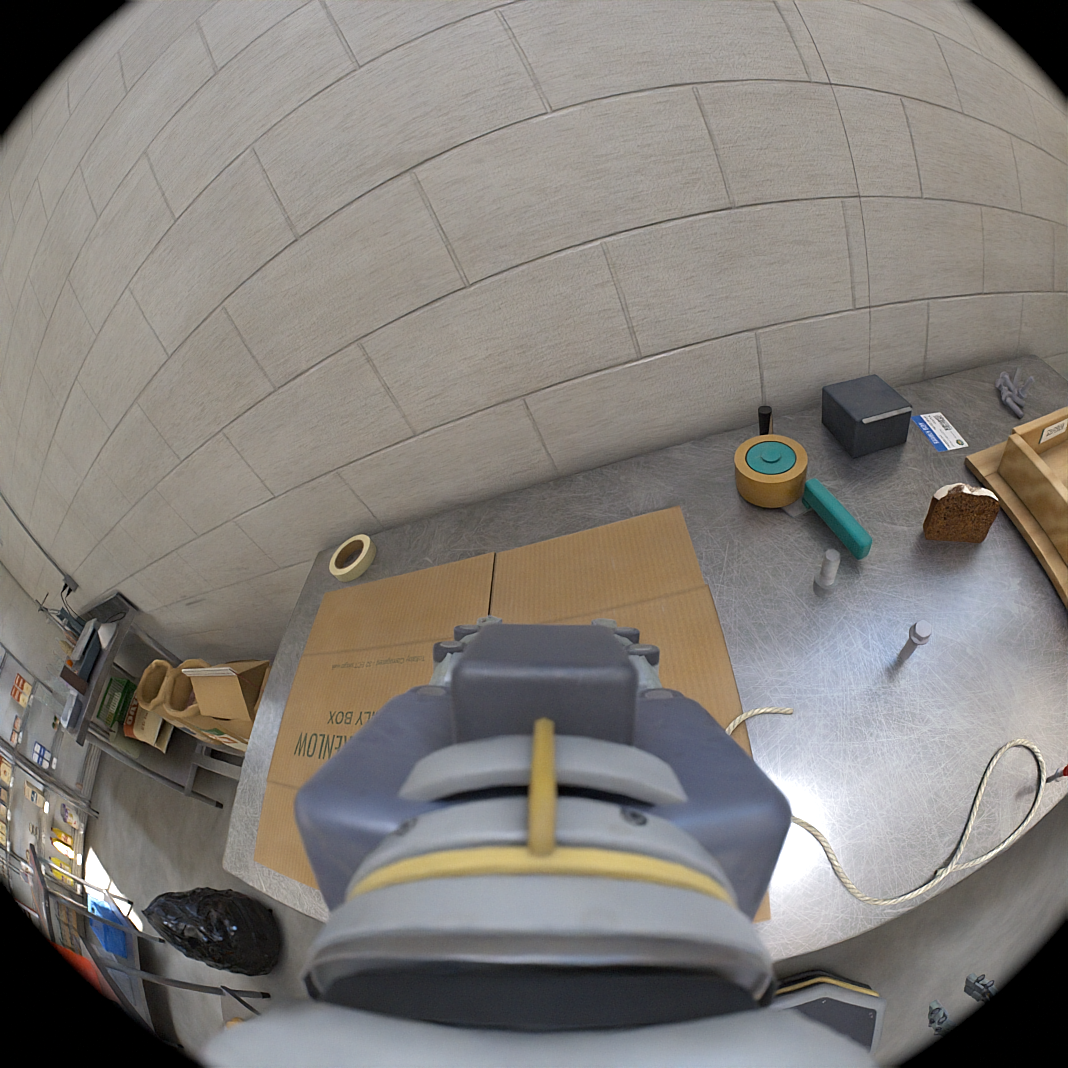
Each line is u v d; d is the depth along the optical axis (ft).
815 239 1.513
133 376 1.858
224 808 4.189
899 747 0.852
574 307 1.869
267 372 2.011
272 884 1.076
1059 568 0.755
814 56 0.770
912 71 0.560
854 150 1.110
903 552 1.309
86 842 3.213
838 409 1.748
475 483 2.616
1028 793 0.401
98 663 3.318
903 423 1.576
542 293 1.820
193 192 1.173
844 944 1.325
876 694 1.019
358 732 0.242
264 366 1.983
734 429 2.242
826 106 0.976
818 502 1.534
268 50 0.703
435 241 1.621
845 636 1.217
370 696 1.764
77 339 1.514
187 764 4.088
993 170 0.766
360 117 1.139
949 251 1.328
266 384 2.064
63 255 1.007
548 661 0.219
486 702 0.208
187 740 4.482
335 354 1.983
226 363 1.933
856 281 1.625
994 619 0.905
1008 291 1.331
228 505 2.725
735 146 1.252
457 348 2.007
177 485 2.565
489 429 2.347
